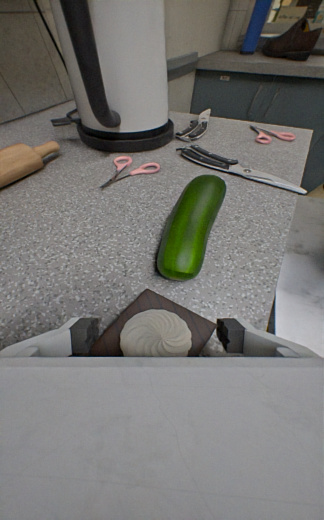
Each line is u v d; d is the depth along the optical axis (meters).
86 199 0.229
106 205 0.222
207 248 0.183
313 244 0.307
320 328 0.226
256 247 0.184
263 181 0.246
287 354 0.066
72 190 0.241
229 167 0.264
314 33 0.757
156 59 0.222
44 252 0.179
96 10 0.177
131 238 0.190
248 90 0.945
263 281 0.161
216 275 0.164
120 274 0.165
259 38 0.962
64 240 0.189
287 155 0.299
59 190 0.240
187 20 0.712
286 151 0.308
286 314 0.236
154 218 0.209
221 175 0.263
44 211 0.216
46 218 0.208
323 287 0.259
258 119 1.039
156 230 0.197
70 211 0.216
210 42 0.941
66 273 0.165
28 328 0.137
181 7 0.652
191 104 1.095
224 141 0.330
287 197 0.232
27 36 0.347
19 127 0.368
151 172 0.263
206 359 0.055
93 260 0.174
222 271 0.167
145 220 0.207
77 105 0.272
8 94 0.365
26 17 0.334
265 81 0.893
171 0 0.600
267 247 0.184
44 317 0.142
